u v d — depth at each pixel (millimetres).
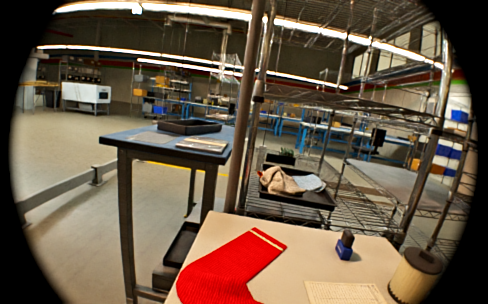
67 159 2534
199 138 810
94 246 1234
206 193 708
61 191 1594
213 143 757
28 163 2152
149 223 1600
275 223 535
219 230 471
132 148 662
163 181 2414
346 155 1657
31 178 1844
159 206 1871
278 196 738
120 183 730
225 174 2960
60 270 972
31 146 2719
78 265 1054
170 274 877
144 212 1734
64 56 9266
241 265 370
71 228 1337
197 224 1237
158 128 929
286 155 1281
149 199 1961
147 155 698
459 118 3563
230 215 541
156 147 654
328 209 735
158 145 661
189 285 305
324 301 313
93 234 1339
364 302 313
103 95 6438
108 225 1471
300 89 567
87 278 990
